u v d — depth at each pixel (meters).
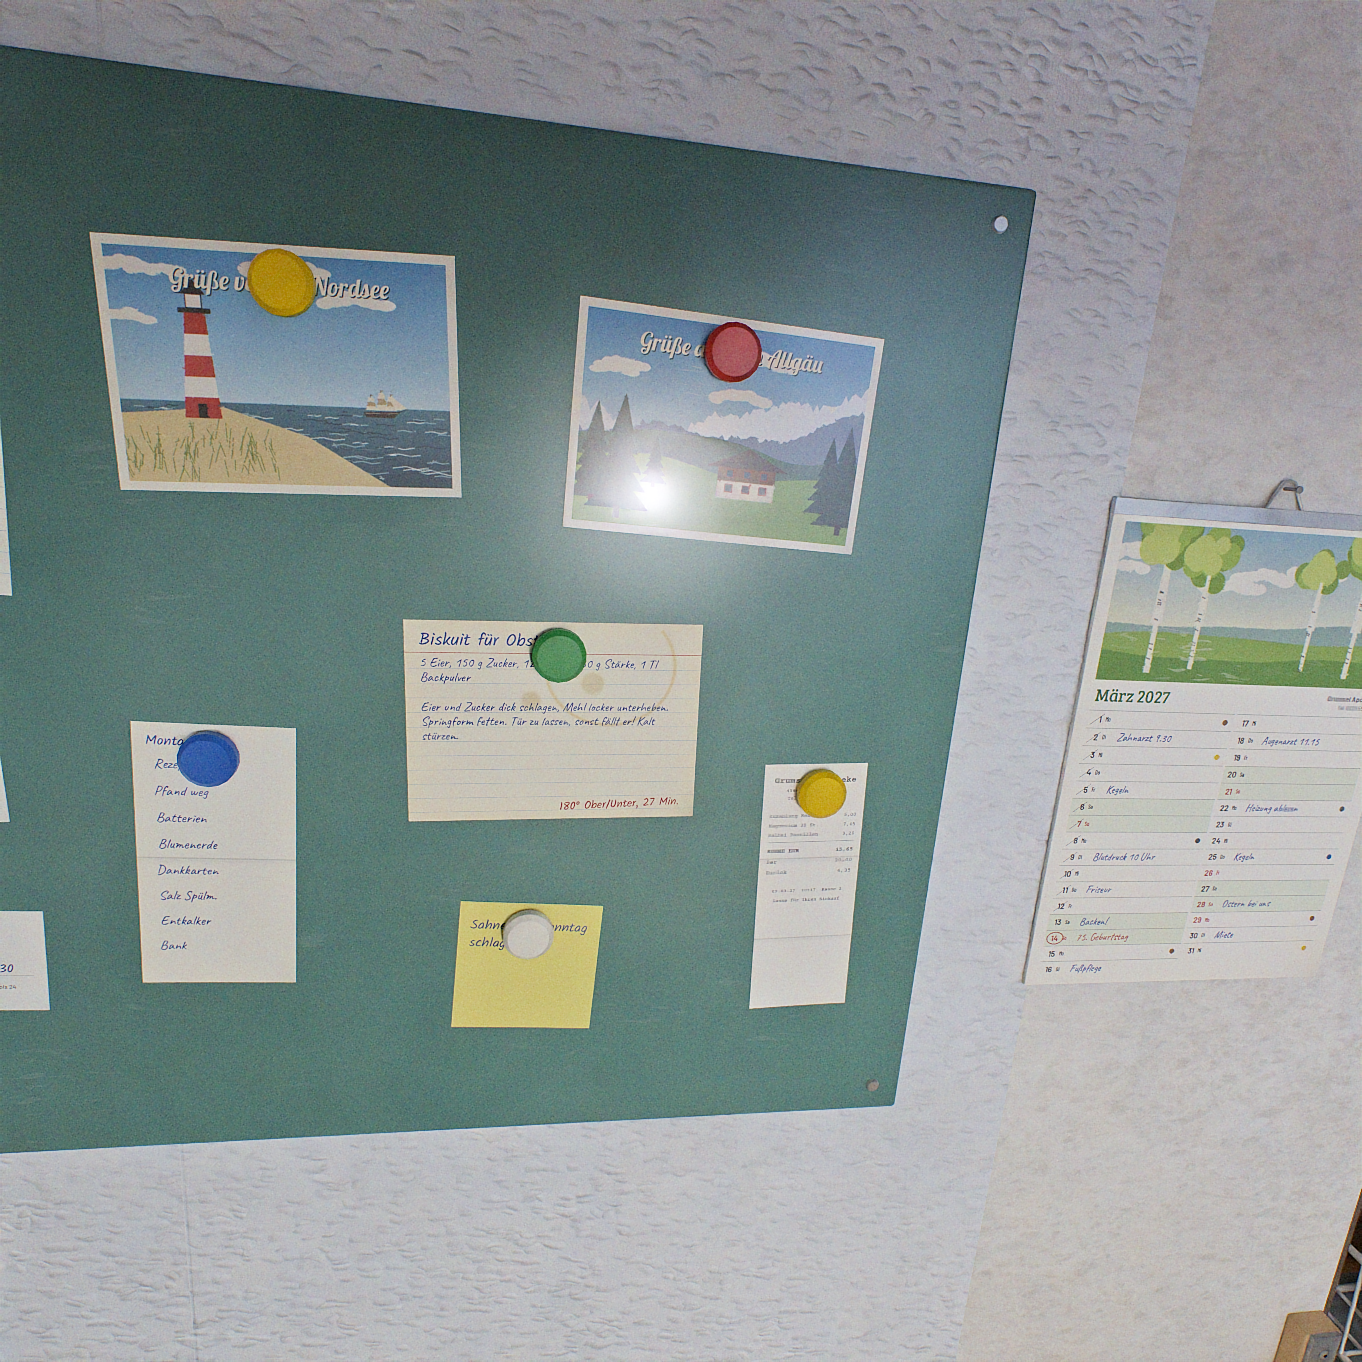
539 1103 0.539
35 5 0.375
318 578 0.442
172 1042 0.491
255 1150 0.526
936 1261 0.634
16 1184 0.507
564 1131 0.557
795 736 0.505
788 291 0.444
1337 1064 0.649
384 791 0.475
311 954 0.491
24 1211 0.512
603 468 0.450
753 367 0.440
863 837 0.528
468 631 0.460
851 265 0.445
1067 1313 0.669
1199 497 0.518
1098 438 0.499
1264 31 0.458
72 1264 0.526
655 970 0.528
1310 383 0.511
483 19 0.402
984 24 0.436
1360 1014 0.640
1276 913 0.599
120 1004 0.481
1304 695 0.559
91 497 0.417
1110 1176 0.641
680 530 0.464
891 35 0.430
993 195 0.448
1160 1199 0.654
